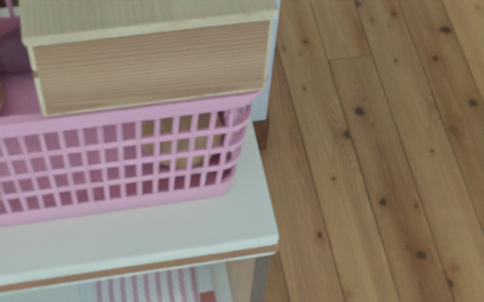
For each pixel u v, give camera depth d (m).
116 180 0.813
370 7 2.268
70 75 0.664
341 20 2.240
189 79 0.694
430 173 2.016
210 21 0.643
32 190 0.802
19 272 0.832
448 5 2.284
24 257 0.840
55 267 0.836
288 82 2.131
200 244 0.856
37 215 0.843
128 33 0.637
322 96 2.114
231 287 1.136
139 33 0.642
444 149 2.052
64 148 0.749
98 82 0.677
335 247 1.907
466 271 1.892
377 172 2.010
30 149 0.898
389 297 1.852
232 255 0.874
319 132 2.060
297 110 2.089
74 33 0.627
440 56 2.195
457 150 2.052
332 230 1.928
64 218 0.859
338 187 1.985
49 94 0.677
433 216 1.958
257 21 0.655
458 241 1.928
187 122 0.859
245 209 0.878
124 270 0.858
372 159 2.028
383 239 1.922
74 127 0.725
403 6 2.275
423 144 2.056
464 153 2.048
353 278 1.871
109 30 0.631
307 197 1.968
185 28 0.647
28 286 0.848
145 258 0.849
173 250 0.852
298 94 2.114
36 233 0.854
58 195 0.818
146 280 1.121
